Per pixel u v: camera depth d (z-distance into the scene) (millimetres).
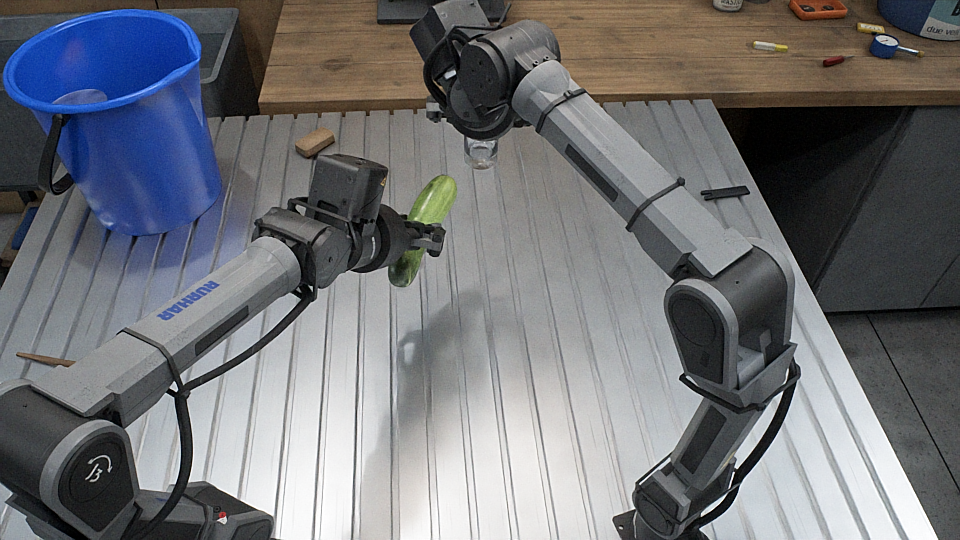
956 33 1626
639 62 1544
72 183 1150
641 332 1031
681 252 528
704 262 517
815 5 1736
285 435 923
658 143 1330
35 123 1726
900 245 1911
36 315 1031
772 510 853
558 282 1093
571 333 1028
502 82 594
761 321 572
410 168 1268
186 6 1972
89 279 1083
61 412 443
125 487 476
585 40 1601
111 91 1171
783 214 2188
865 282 2022
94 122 962
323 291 1072
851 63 1564
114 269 1094
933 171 1713
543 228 1172
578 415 937
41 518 503
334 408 937
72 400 449
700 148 1323
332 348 1002
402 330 1026
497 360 994
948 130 1619
